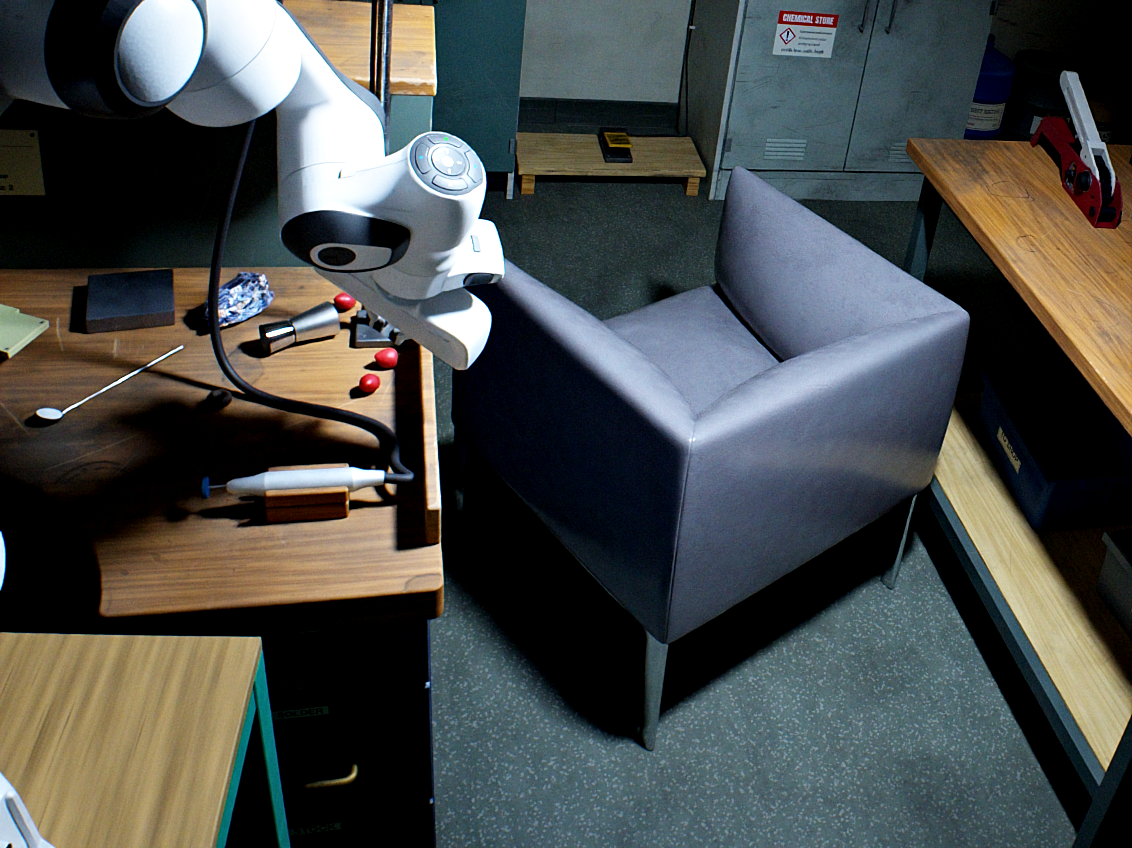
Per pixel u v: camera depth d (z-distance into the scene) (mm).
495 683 2031
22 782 762
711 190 3870
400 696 1160
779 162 3906
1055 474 2652
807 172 3992
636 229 3605
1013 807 2053
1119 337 1974
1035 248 2203
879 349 2020
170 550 1027
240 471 1140
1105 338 1960
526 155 3660
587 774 1914
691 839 1852
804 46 3743
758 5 3613
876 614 2413
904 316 2208
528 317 1907
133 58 612
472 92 3366
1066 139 2509
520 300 1920
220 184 1390
